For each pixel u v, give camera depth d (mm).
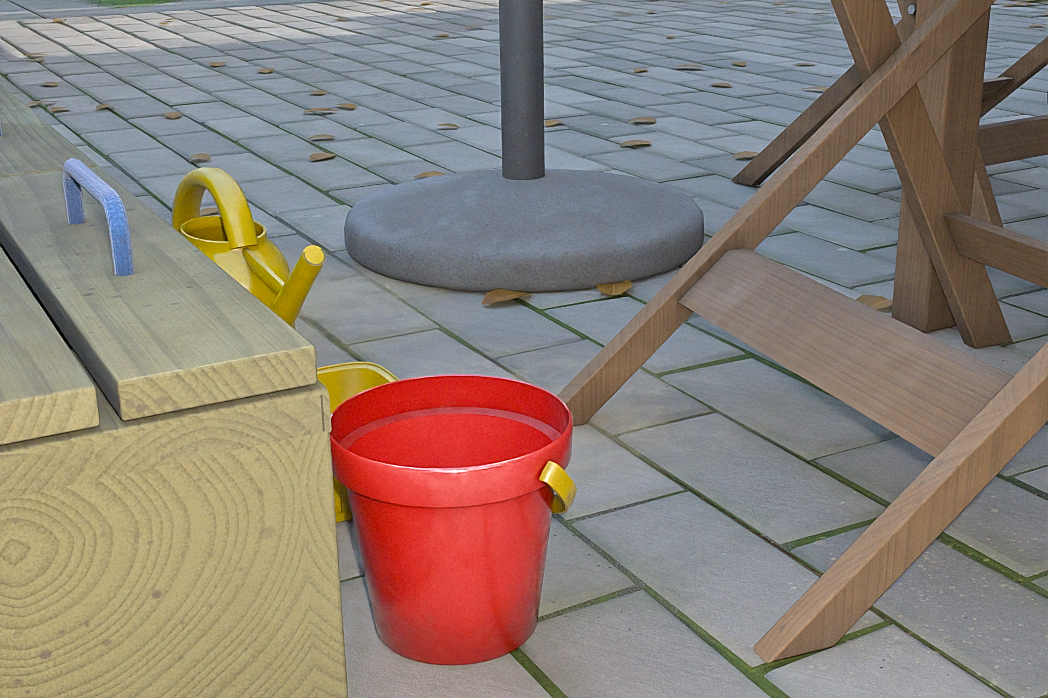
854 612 820
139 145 2349
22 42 3773
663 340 1155
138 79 3080
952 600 878
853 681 790
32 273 706
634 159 2178
